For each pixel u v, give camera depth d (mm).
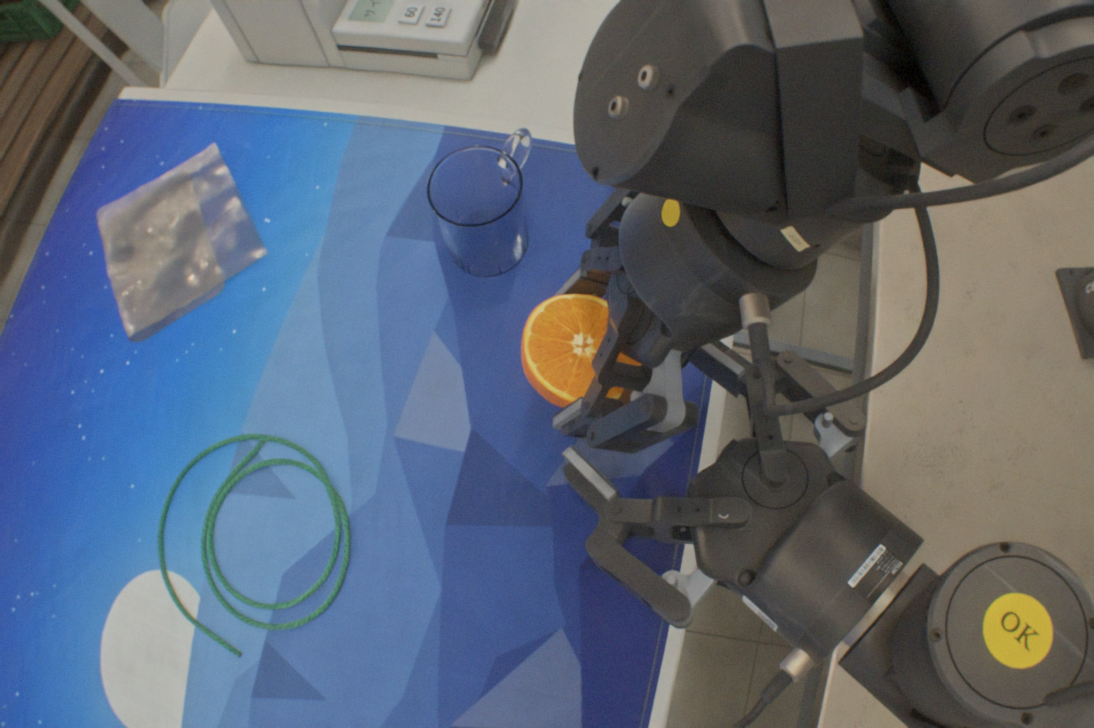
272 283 471
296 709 385
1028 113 132
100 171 505
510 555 418
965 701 155
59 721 372
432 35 531
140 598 402
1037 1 110
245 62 601
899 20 157
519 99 581
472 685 393
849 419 289
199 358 454
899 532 240
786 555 244
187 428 438
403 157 503
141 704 380
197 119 519
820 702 367
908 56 174
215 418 441
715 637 1193
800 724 389
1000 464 403
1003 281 443
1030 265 448
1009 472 402
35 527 413
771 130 156
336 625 402
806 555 240
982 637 163
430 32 532
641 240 244
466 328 461
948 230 455
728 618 1203
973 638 163
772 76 136
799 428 1310
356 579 411
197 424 439
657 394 273
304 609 405
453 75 578
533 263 476
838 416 293
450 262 476
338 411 443
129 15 955
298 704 386
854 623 224
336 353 455
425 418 443
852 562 232
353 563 414
